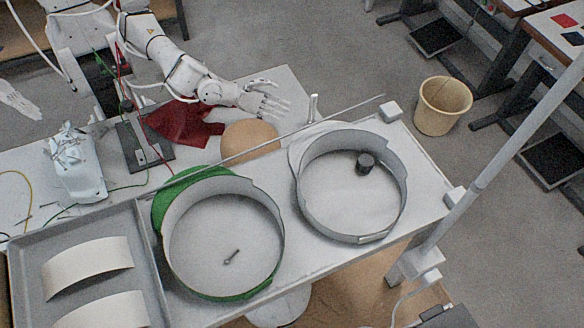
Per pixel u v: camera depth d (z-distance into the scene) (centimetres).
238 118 144.7
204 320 60.0
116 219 68.0
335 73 269.8
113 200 126.0
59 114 245.2
